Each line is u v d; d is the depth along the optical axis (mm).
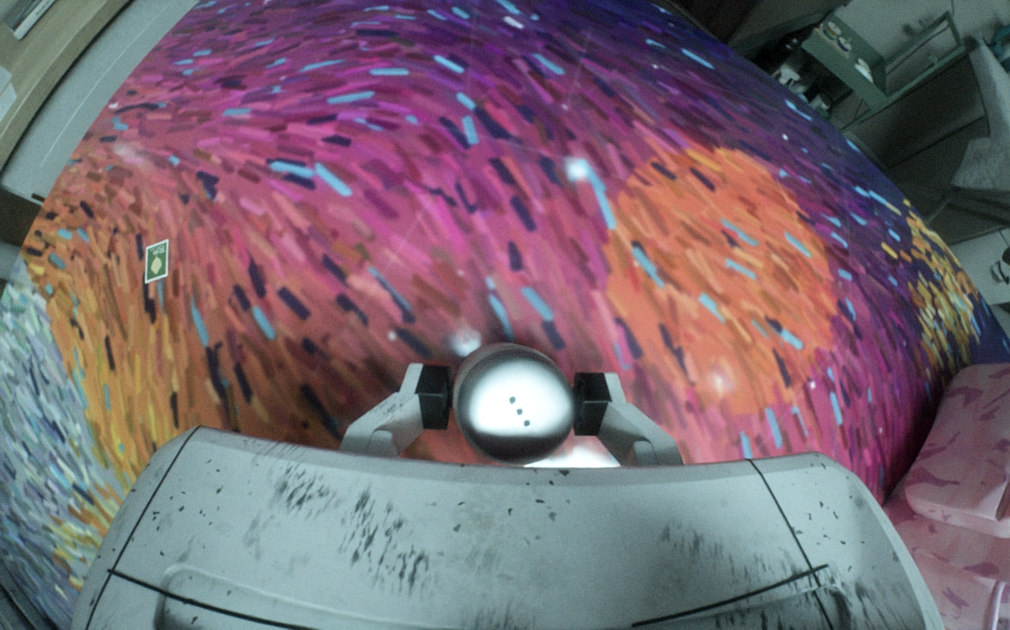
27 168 266
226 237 221
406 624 51
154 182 223
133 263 213
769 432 225
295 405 209
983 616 88
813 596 51
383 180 233
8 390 183
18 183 261
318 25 253
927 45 664
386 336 219
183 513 59
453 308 224
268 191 228
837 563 54
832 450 226
